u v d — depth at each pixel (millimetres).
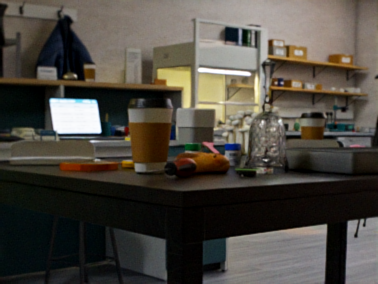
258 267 3867
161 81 3918
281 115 6883
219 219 743
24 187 1001
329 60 7314
